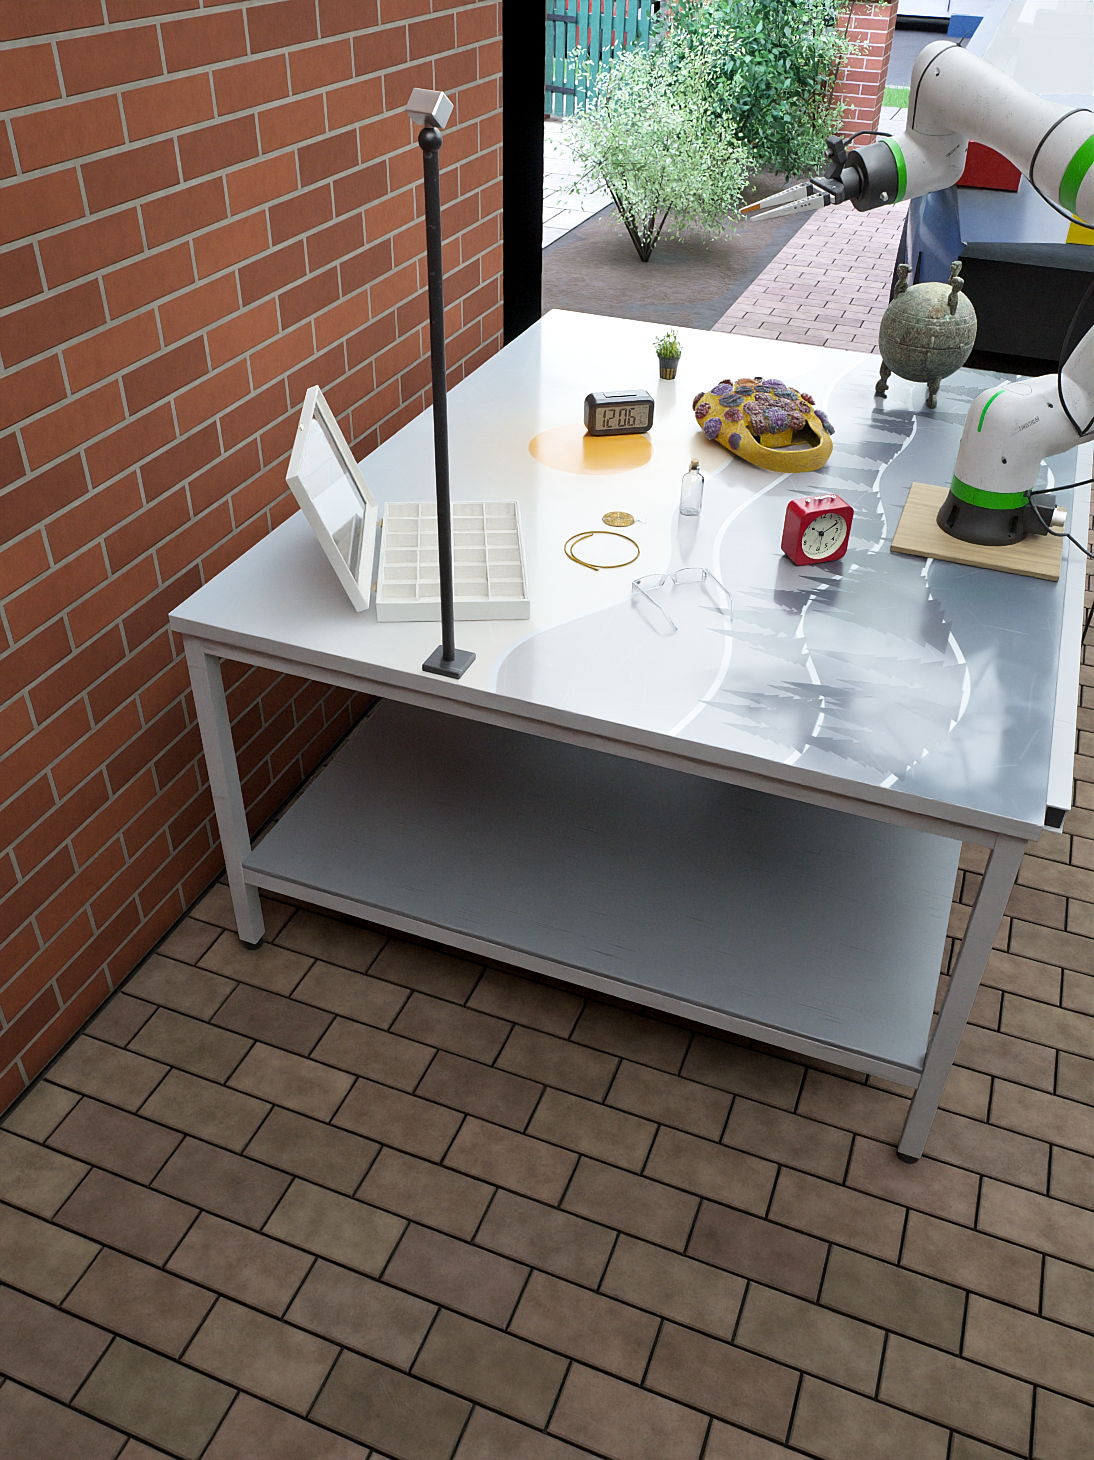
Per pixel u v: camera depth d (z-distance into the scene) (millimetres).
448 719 2545
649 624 1883
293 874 2158
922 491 2263
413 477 2293
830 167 2035
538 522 2154
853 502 2246
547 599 1938
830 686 1755
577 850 2225
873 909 2118
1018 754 1633
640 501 2231
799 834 2274
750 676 1771
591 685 1744
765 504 2232
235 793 2103
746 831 2278
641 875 2175
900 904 2130
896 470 2365
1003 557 2060
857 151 2018
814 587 1987
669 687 1744
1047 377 2046
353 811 2300
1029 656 1831
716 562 2049
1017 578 2026
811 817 2314
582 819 2295
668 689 1740
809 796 1635
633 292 5725
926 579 2017
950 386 2738
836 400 2655
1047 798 1563
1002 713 1709
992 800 1553
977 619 1916
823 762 1610
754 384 2490
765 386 2468
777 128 6793
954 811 1552
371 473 2303
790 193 2064
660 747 1669
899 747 1640
